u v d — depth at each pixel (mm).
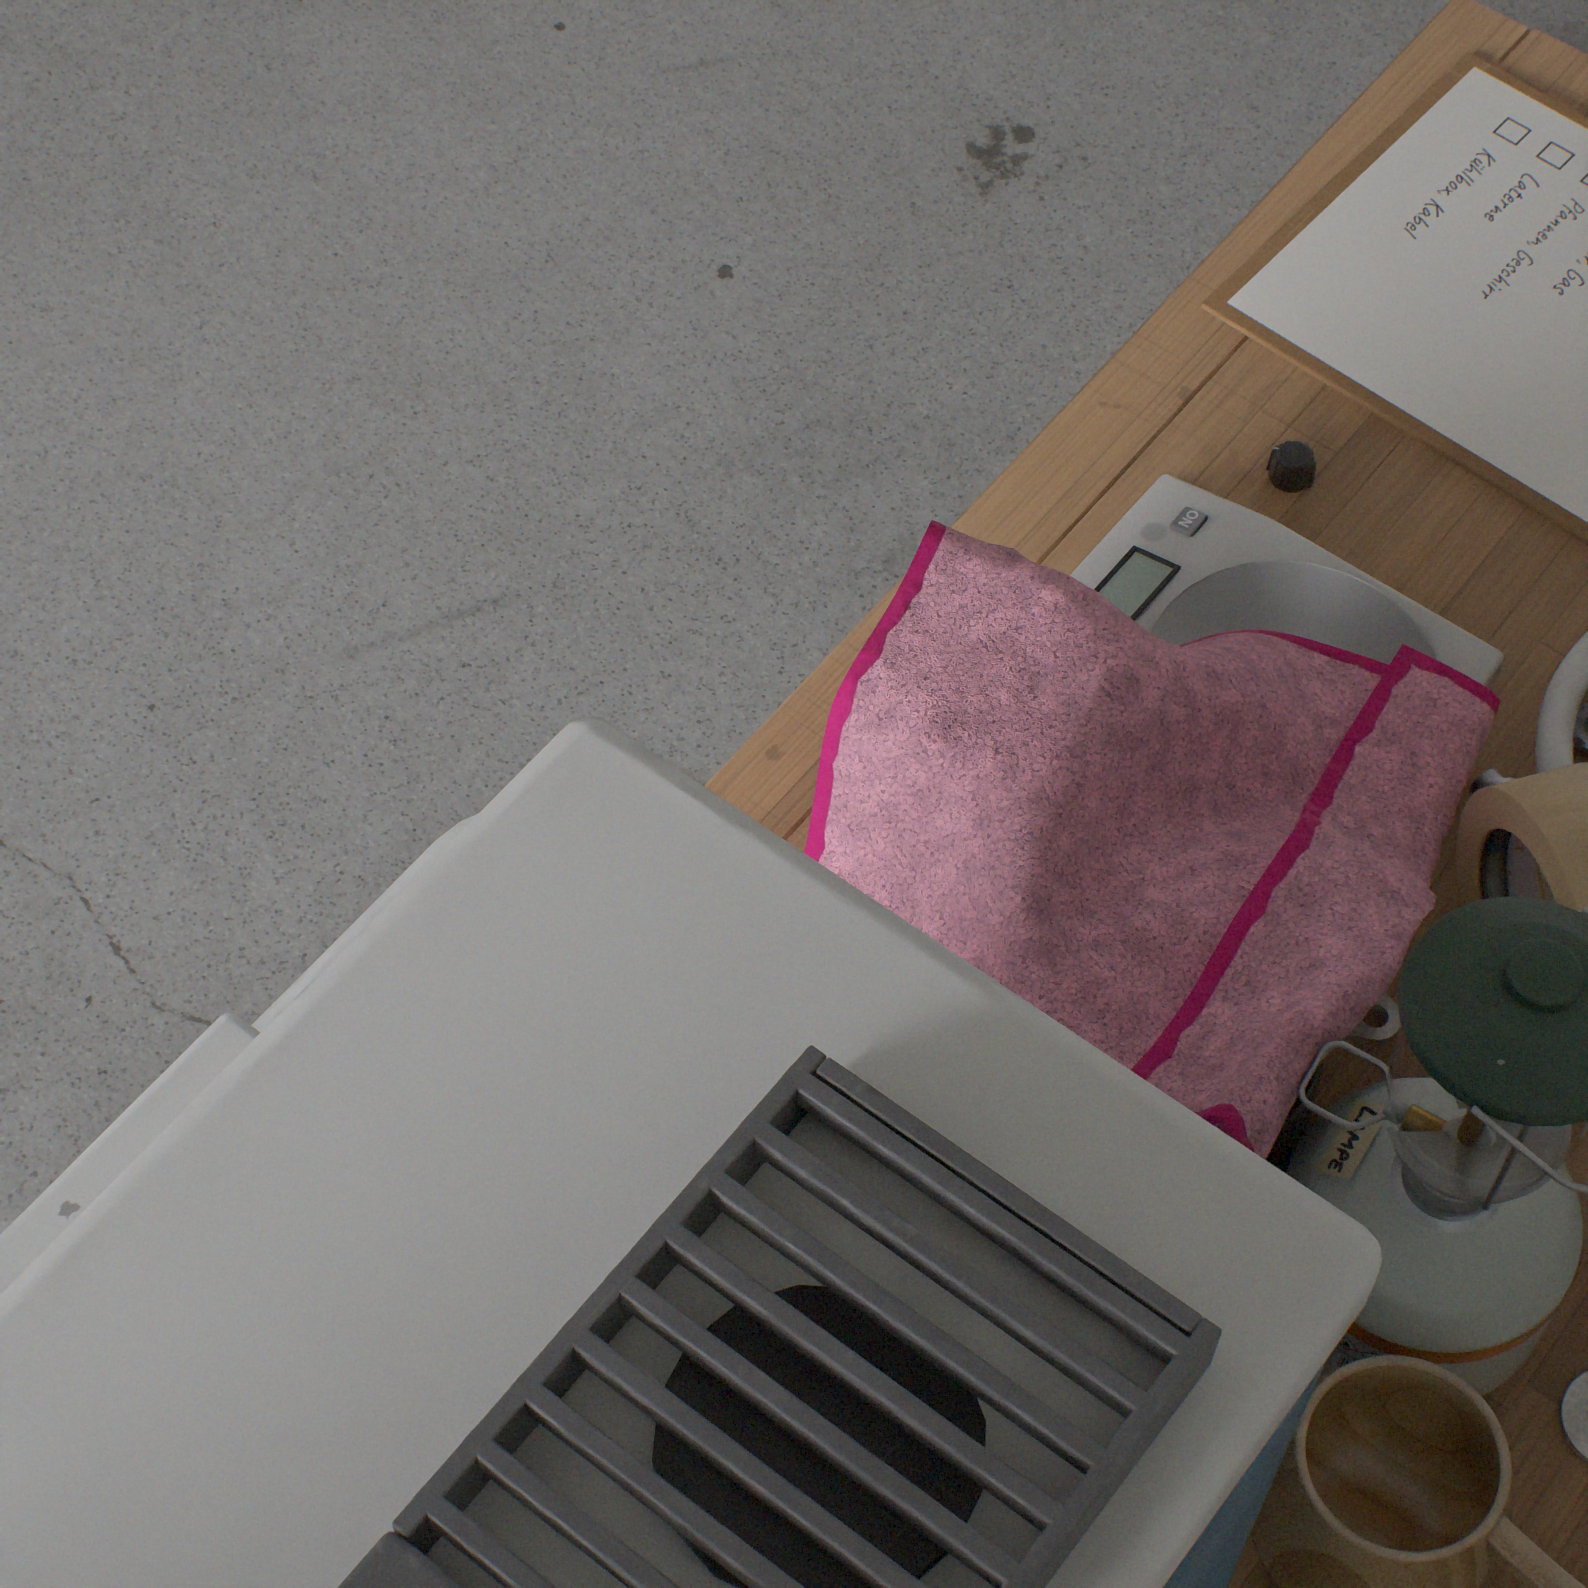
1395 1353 1035
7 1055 2034
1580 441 1325
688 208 2475
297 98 2546
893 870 1117
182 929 2090
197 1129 775
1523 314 1367
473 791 2154
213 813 2143
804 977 800
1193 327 1368
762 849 823
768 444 2335
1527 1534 1053
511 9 2608
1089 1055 789
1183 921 1083
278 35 2589
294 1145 773
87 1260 755
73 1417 731
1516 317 1366
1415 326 1363
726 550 2276
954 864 1098
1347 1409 1056
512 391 2364
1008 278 2432
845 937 807
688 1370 732
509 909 812
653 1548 713
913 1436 715
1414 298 1372
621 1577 692
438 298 2419
